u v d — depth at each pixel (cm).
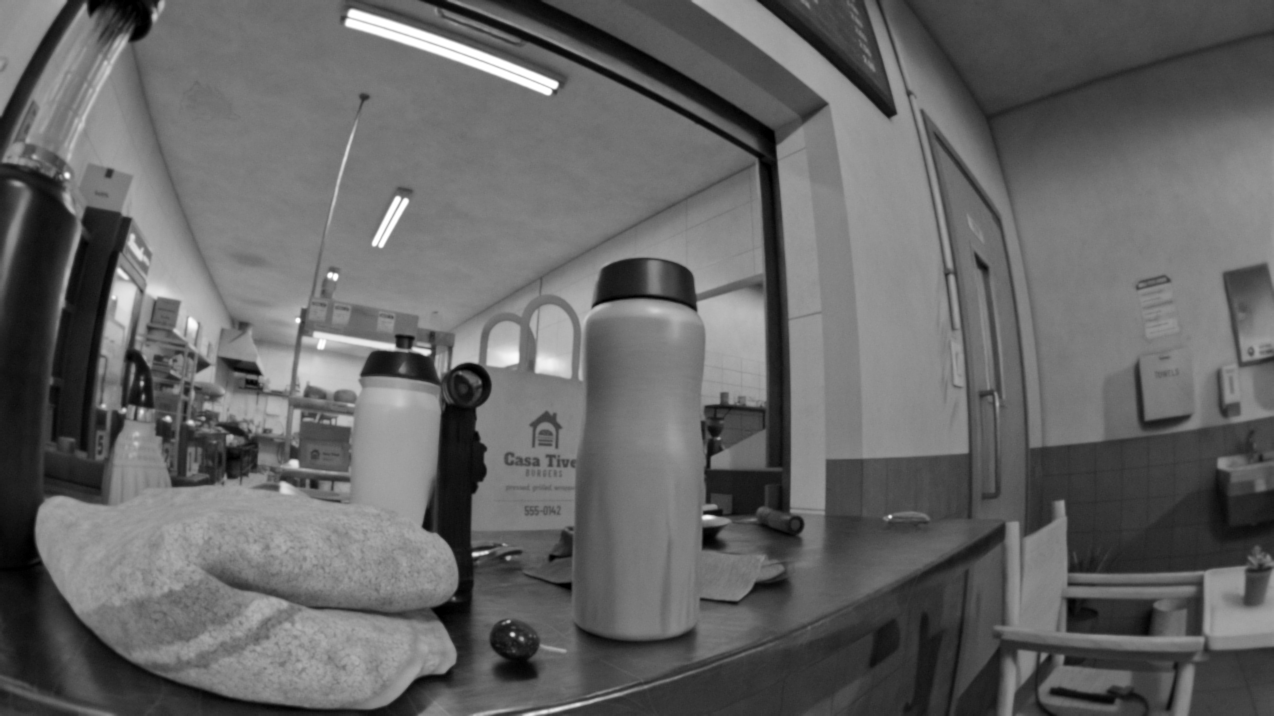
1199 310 141.0
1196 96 131.5
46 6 20.4
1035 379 205.9
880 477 82.9
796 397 92.5
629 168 349.0
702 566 36.5
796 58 88.8
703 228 370.3
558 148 324.7
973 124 206.3
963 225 144.9
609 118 291.8
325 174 339.6
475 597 30.2
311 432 185.9
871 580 35.2
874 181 100.2
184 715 8.9
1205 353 137.0
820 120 95.3
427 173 351.1
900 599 34.0
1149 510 151.2
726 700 21.7
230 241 448.0
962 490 112.1
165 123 236.0
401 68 236.8
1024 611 62.7
